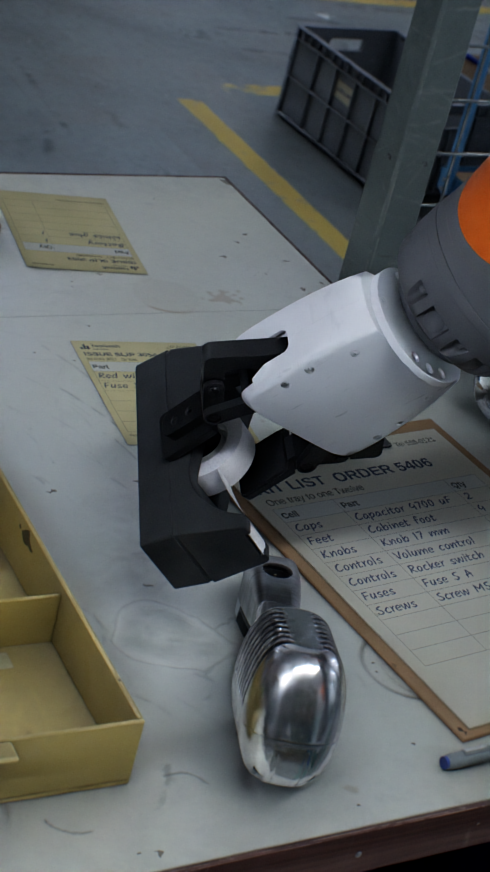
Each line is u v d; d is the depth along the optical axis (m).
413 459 1.353
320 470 1.304
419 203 1.557
